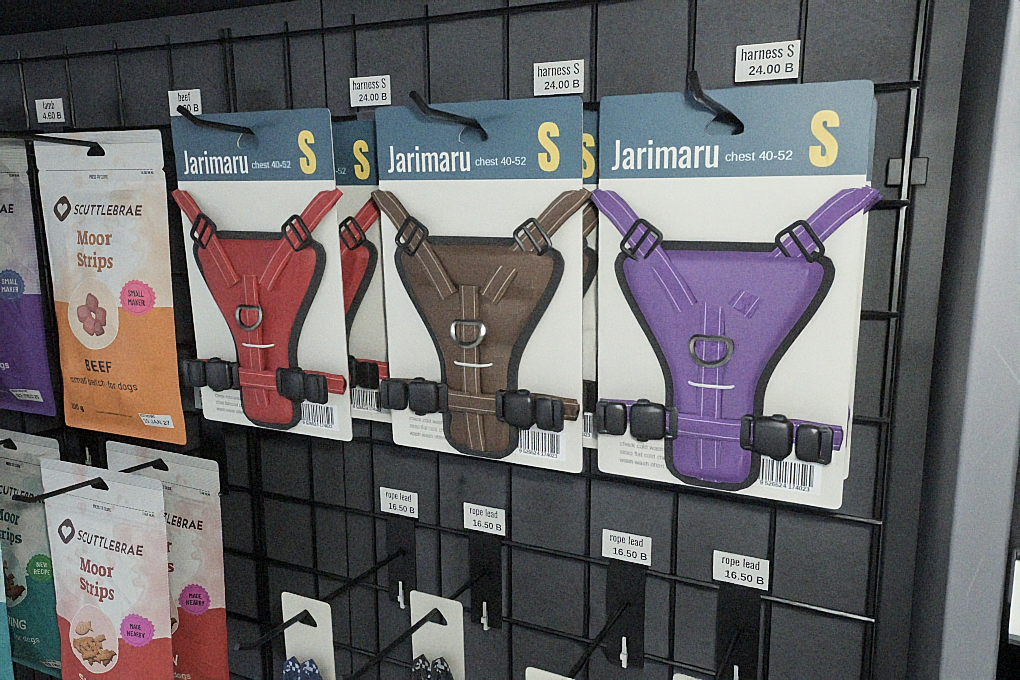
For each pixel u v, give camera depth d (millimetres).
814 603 665
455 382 543
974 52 416
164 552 722
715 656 712
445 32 726
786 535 666
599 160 486
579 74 615
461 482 801
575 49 675
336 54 781
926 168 536
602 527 739
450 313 532
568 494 749
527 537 777
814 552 658
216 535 780
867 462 628
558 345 512
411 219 530
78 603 763
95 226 715
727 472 481
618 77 663
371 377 625
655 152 470
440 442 569
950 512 307
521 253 499
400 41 748
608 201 485
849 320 442
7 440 867
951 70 525
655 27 644
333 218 558
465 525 733
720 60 626
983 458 287
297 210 571
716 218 462
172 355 718
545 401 502
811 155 434
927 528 456
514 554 787
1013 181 270
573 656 777
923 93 534
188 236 623
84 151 722
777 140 440
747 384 465
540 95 696
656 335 483
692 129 458
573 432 520
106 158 712
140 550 724
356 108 719
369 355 647
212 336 633
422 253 531
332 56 783
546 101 483
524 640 799
